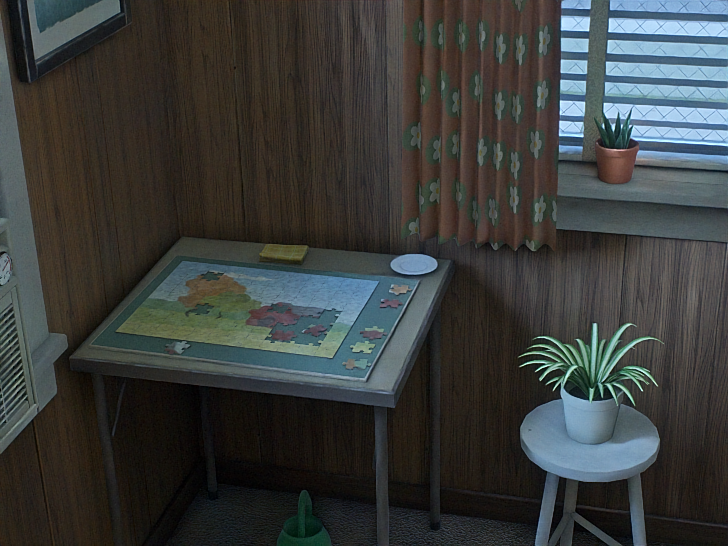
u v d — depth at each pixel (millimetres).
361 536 2964
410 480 3030
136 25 2579
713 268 2613
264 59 2658
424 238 2585
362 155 2697
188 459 3083
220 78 2702
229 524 3016
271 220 2819
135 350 2372
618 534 2936
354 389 2246
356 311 2487
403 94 2472
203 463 3148
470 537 2953
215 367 2321
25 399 2042
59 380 2388
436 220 2592
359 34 2584
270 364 2313
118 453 2679
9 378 1999
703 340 2687
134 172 2631
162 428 2904
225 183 2807
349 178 2728
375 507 3064
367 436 3006
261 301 2534
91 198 2450
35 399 2062
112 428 2473
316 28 2601
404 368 2307
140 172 2660
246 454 3117
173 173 2823
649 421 2533
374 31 2573
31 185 2220
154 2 2652
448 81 2444
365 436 3007
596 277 2686
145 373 2343
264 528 3000
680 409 2771
